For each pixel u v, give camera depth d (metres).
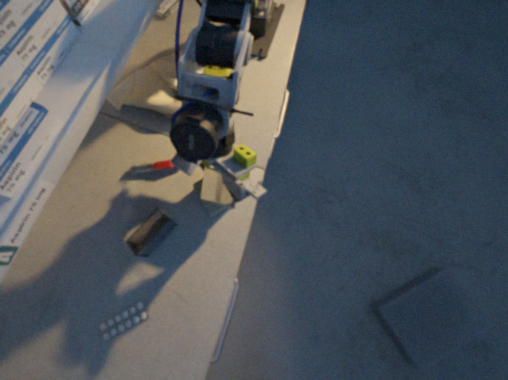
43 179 0.309
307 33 1.774
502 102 1.225
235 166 0.404
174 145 0.347
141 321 0.462
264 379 0.956
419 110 1.325
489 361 0.799
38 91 0.379
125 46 0.399
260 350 1.008
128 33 0.398
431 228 1.059
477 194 1.069
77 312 0.495
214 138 0.314
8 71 0.329
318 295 1.053
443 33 1.510
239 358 1.011
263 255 1.184
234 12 0.346
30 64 0.356
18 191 0.305
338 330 0.976
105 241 0.554
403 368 0.862
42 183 0.309
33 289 0.537
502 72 1.298
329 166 1.308
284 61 0.676
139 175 0.614
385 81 1.457
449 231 1.035
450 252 0.998
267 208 1.284
